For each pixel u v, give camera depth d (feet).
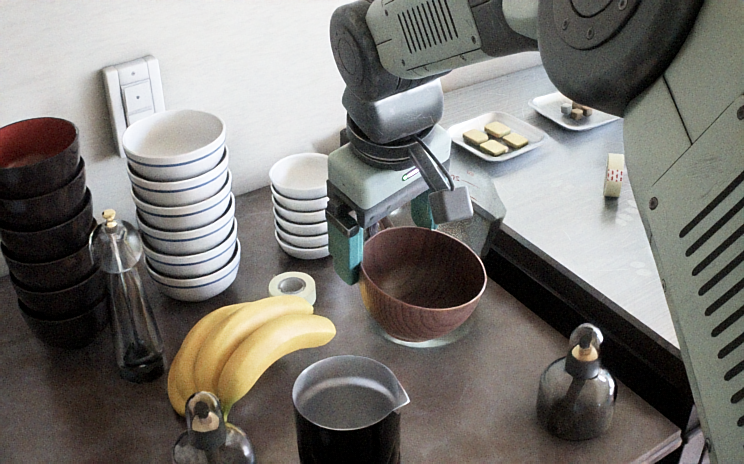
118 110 3.539
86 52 3.418
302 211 3.504
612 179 3.548
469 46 1.559
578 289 3.289
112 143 3.672
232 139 3.995
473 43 1.542
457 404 2.961
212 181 3.113
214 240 3.246
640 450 2.741
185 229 3.174
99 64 3.473
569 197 3.665
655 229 0.886
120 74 3.470
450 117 4.307
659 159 0.904
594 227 3.473
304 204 3.463
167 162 2.992
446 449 2.792
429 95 2.141
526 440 2.809
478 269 2.579
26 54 3.280
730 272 0.772
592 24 1.007
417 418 2.913
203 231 3.182
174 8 3.539
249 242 3.808
